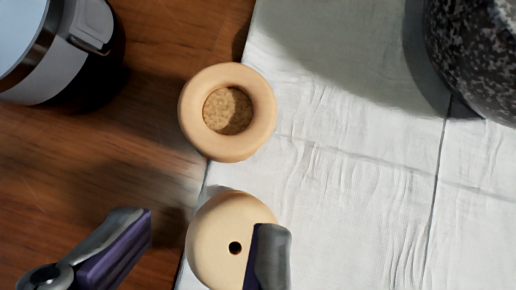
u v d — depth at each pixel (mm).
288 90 208
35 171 187
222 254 133
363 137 207
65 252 181
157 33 208
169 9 212
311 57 214
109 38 163
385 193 202
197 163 196
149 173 192
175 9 212
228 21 214
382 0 226
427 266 196
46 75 150
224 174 195
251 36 207
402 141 209
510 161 213
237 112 150
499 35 141
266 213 140
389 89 215
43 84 153
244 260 134
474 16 149
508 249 203
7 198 183
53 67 150
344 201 199
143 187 191
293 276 188
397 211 201
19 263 178
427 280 195
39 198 184
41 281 76
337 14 221
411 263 196
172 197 191
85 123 194
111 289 92
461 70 170
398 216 200
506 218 206
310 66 213
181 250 186
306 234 193
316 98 209
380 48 220
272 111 144
